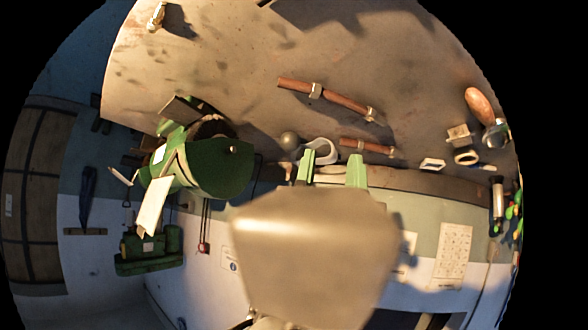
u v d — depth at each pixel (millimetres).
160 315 1437
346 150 377
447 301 207
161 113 152
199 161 187
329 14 50
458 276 197
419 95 97
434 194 279
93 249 1065
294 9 54
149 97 201
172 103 134
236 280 733
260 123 328
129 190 1456
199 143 180
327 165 498
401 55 58
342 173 469
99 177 1088
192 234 956
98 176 1073
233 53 129
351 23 52
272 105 252
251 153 298
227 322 763
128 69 108
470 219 186
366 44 72
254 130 367
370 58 89
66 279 643
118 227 1402
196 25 73
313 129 315
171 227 868
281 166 597
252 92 217
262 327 58
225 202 797
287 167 583
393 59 71
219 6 51
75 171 777
